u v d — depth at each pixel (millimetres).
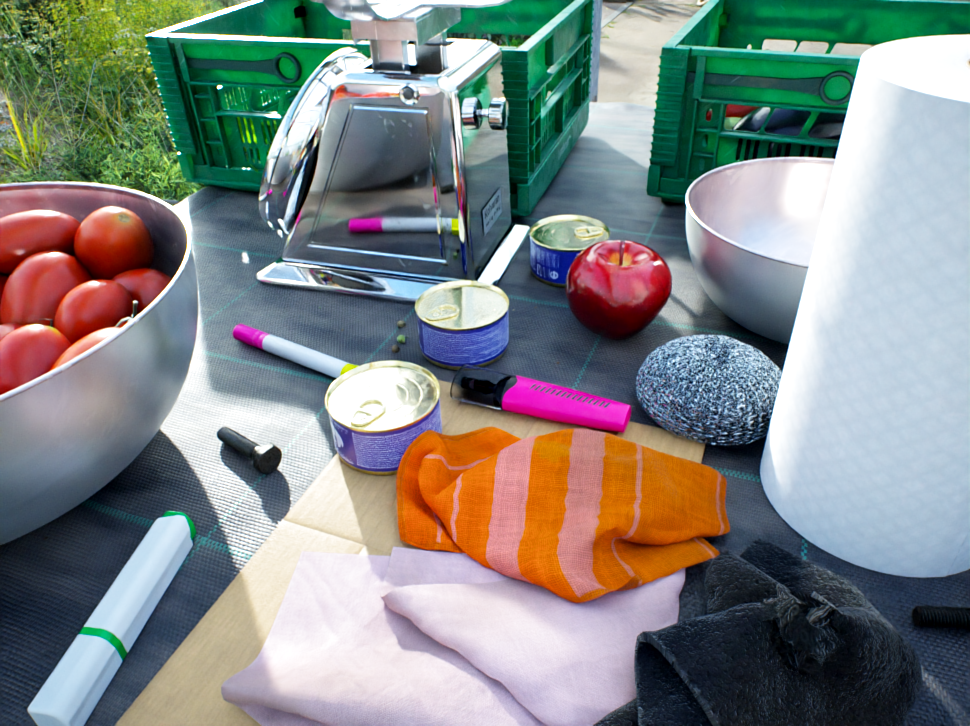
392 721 294
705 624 295
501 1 524
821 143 663
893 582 370
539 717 299
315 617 357
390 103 535
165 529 389
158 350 384
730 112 849
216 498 433
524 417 478
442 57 563
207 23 808
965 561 368
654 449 449
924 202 281
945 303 292
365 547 393
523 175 700
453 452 444
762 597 341
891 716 296
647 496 393
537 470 407
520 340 560
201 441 475
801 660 288
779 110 693
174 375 410
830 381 347
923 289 295
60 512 386
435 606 341
